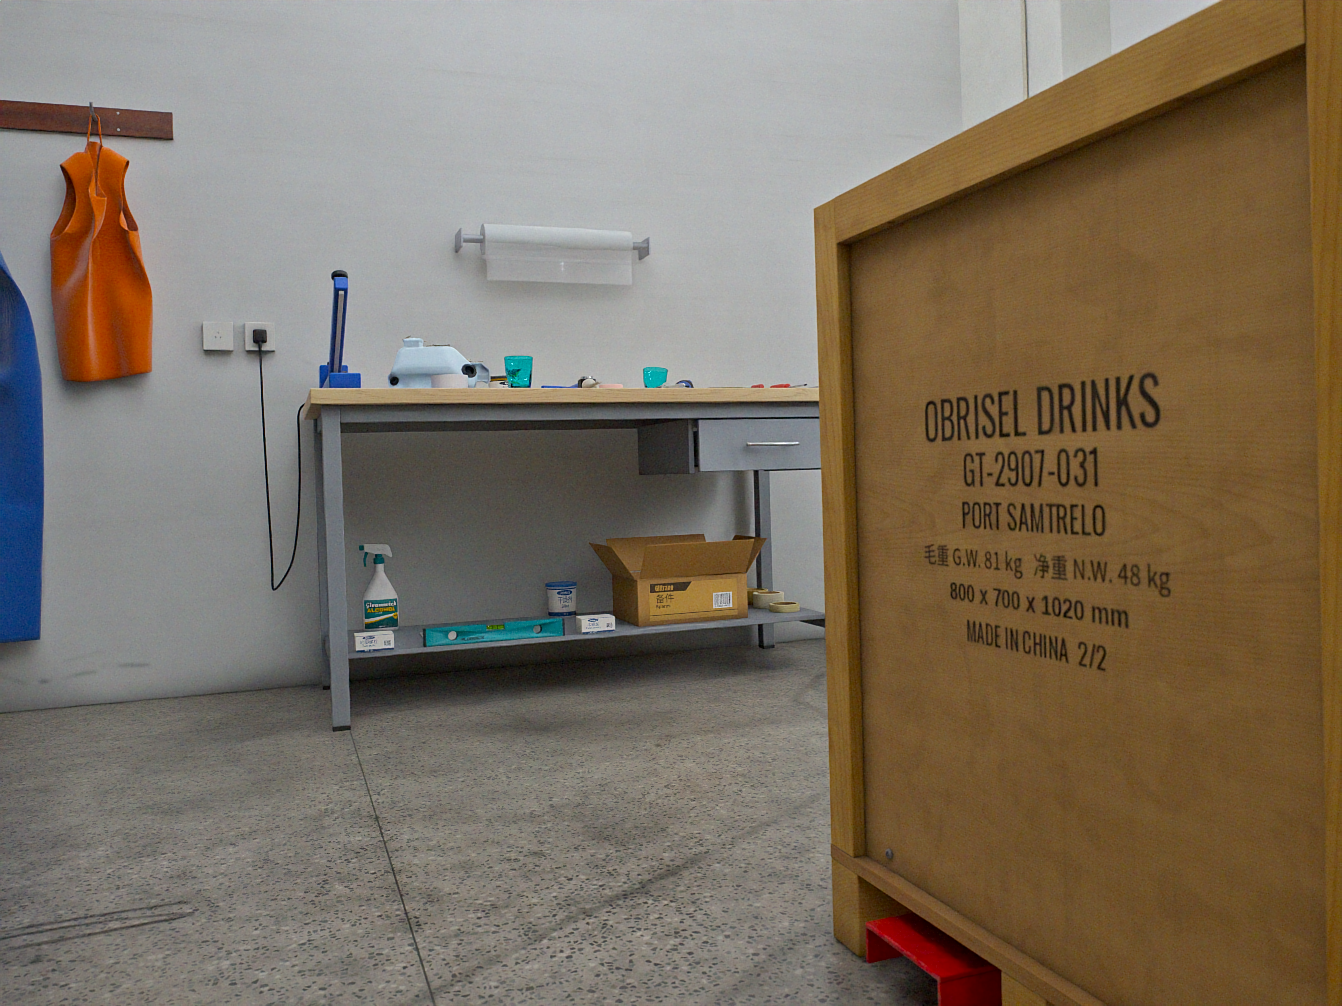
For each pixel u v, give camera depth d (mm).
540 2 3661
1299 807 800
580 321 3711
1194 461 884
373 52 3468
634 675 3412
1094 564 997
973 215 1151
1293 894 807
